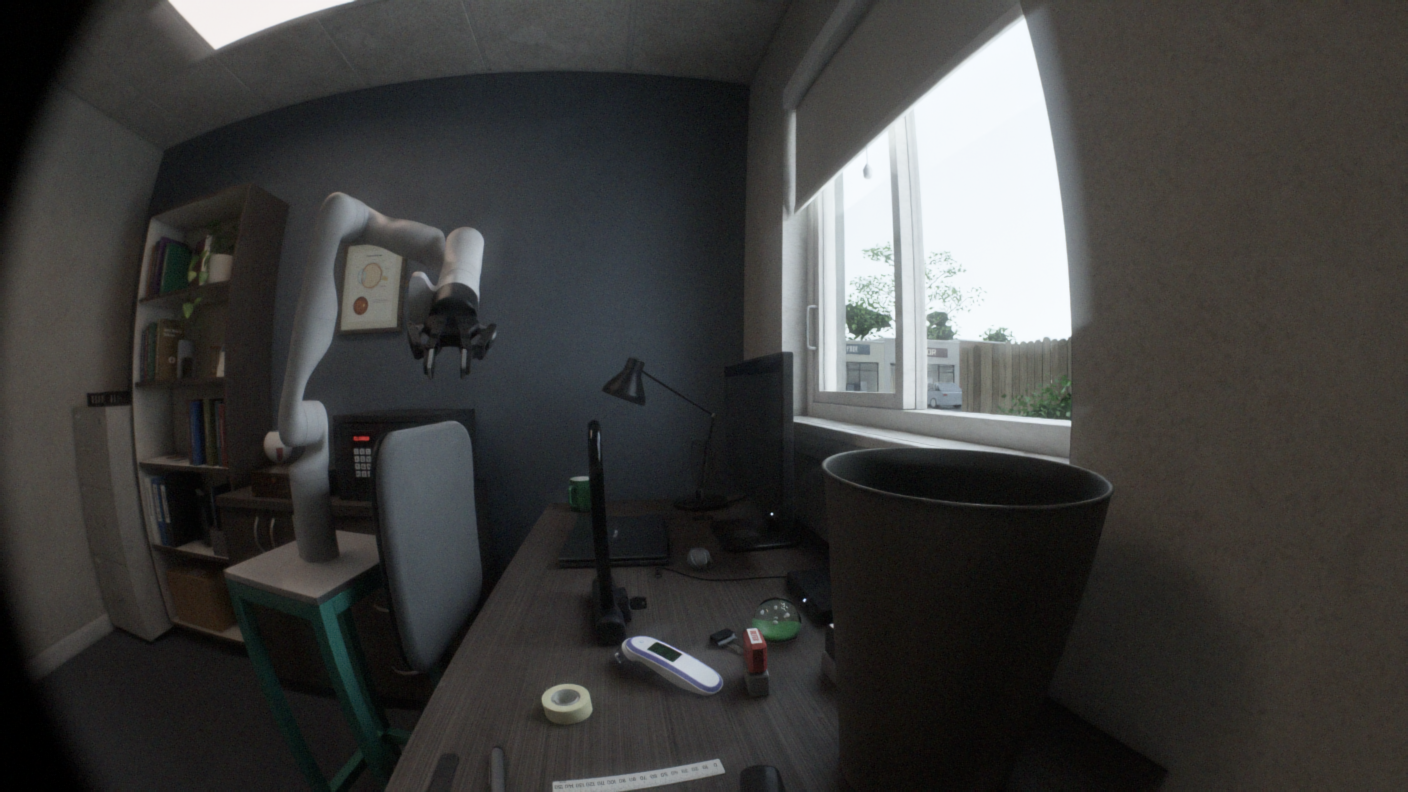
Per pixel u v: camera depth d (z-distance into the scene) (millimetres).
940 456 487
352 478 1063
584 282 1651
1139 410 378
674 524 1211
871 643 309
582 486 1275
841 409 1194
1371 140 135
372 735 533
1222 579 283
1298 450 230
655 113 1696
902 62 770
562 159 1587
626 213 1688
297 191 1168
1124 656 366
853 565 323
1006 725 274
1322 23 132
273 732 656
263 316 1108
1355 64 122
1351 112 143
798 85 1219
